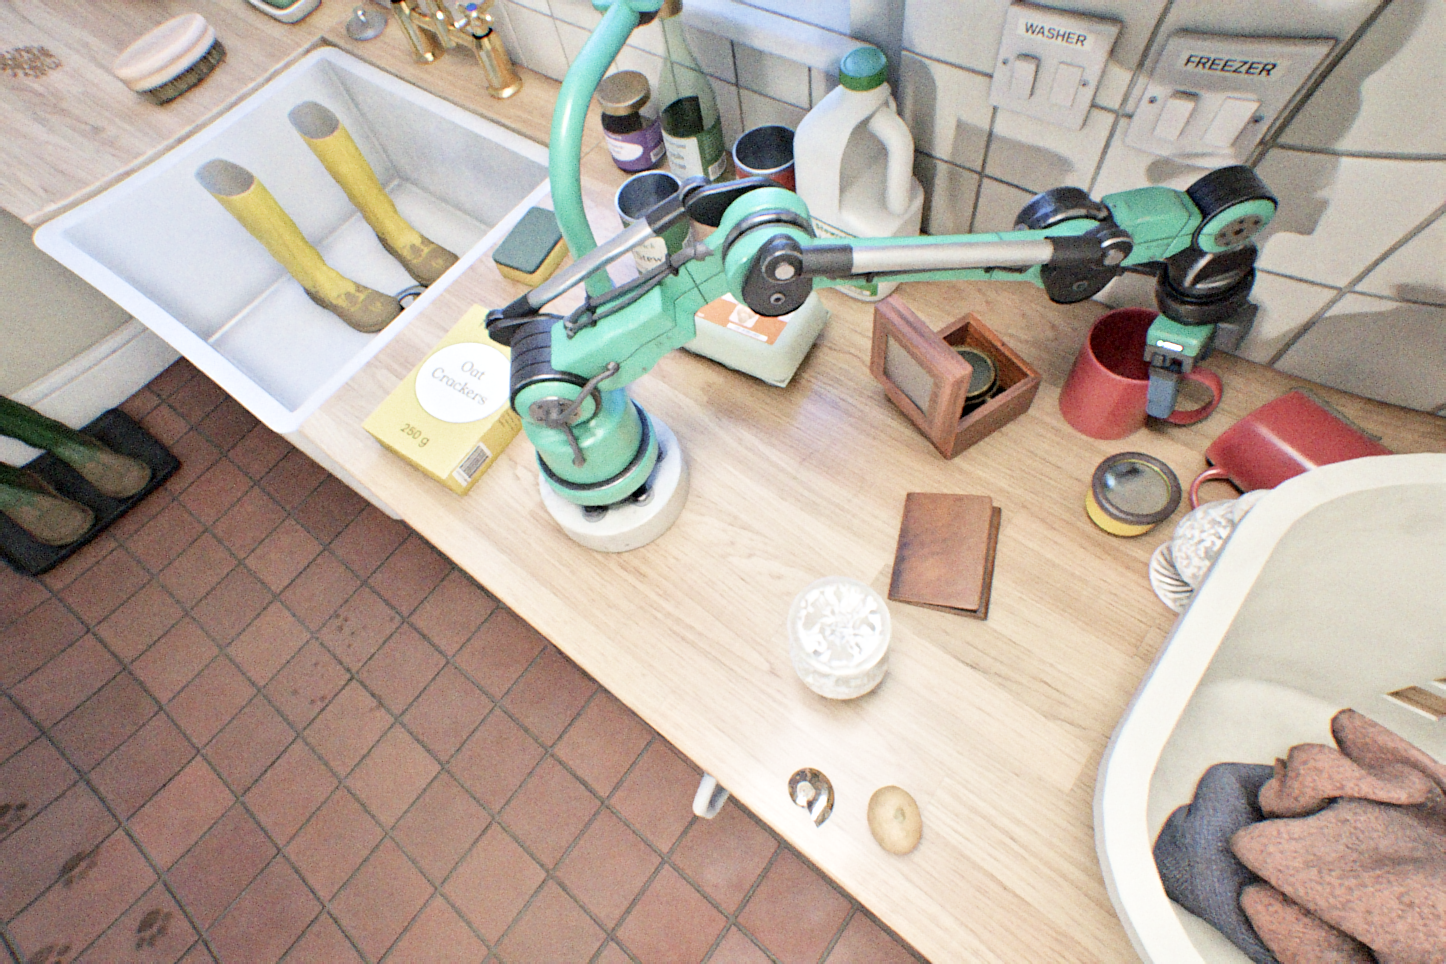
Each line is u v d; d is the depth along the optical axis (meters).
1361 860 0.436
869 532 0.711
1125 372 0.735
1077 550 0.673
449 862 1.488
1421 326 0.631
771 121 0.888
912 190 0.757
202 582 1.881
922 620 0.666
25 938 1.574
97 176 1.154
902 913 0.569
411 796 1.559
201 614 1.838
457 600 1.748
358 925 1.464
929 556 0.674
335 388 0.913
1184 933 0.348
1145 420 0.696
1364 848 0.442
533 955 1.392
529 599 0.734
